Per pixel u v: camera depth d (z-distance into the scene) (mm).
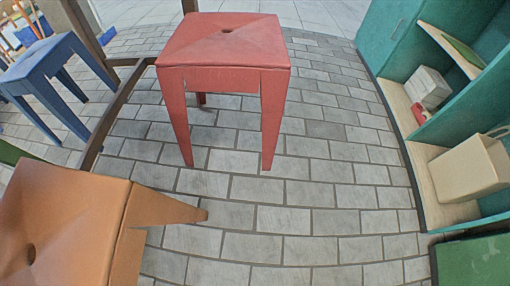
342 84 958
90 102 879
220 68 322
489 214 401
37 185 183
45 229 155
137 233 208
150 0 1795
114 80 894
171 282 480
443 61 647
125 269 174
